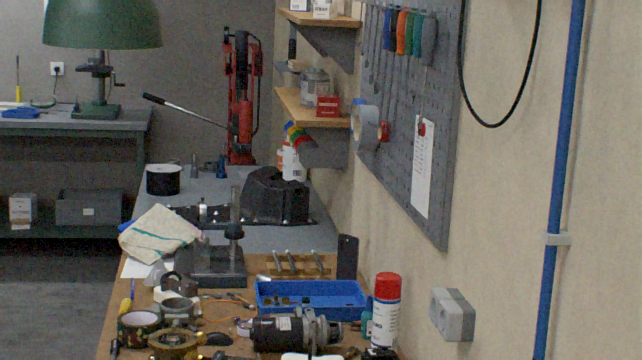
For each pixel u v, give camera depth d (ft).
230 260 8.402
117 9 3.894
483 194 5.044
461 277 5.431
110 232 17.168
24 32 17.933
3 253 17.481
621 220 3.414
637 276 3.285
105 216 17.538
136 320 6.927
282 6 17.002
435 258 6.019
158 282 7.804
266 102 18.994
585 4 3.760
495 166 4.850
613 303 3.468
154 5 4.099
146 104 18.629
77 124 16.094
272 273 8.312
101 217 17.528
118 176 18.897
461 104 5.487
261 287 7.852
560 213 3.838
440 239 5.712
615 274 3.456
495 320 4.811
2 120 15.920
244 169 12.926
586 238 3.715
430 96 6.010
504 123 4.720
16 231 16.935
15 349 13.182
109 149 18.735
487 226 4.966
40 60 18.106
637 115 3.303
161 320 6.782
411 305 6.656
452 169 5.605
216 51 18.586
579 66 3.809
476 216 5.162
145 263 8.594
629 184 3.356
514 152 4.566
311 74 9.573
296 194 10.136
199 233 9.163
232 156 13.724
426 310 6.228
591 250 3.667
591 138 3.683
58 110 17.164
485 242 4.996
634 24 3.337
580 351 3.755
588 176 3.705
